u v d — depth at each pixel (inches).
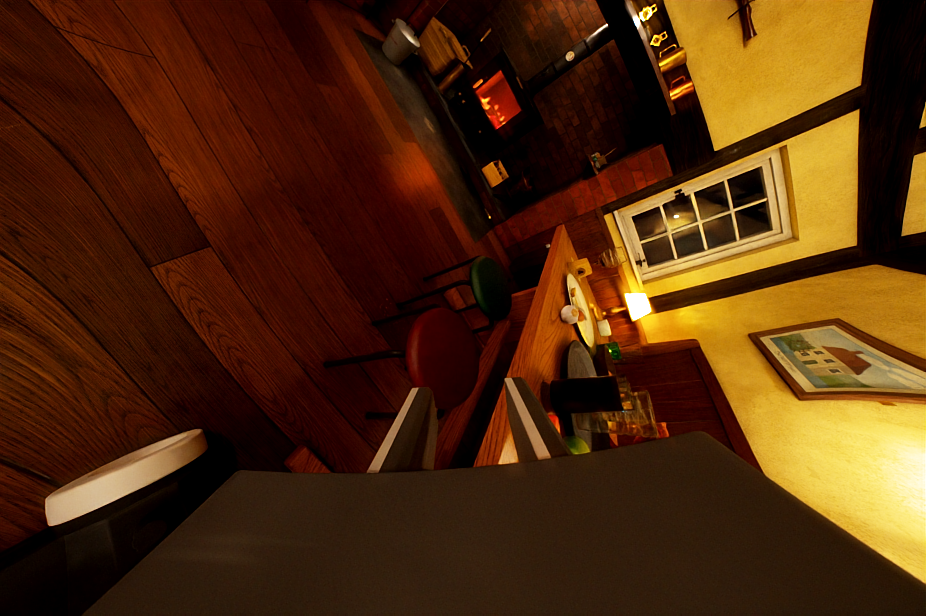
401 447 2.39
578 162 93.35
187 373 21.13
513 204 103.50
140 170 21.60
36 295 15.11
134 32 23.47
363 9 67.32
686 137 54.70
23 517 13.09
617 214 70.78
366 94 56.46
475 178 87.98
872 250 47.17
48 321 15.18
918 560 22.18
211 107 28.69
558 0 70.66
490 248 84.66
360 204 45.54
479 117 79.36
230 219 28.00
